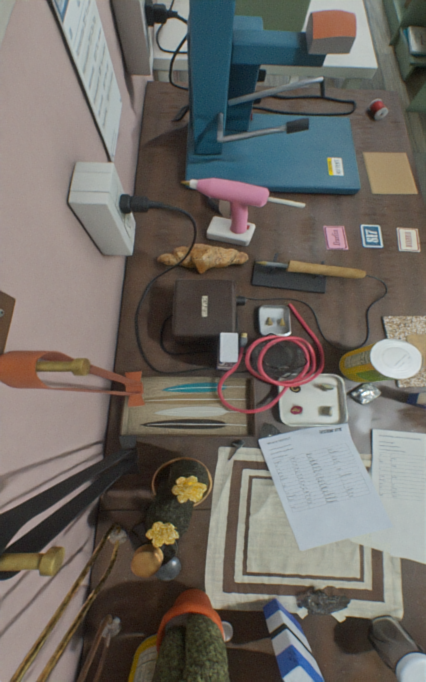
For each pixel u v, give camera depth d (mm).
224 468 469
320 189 617
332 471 473
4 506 237
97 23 389
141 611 412
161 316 543
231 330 460
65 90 321
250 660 400
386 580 432
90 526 426
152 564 312
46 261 291
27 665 178
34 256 270
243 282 569
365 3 2366
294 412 485
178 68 804
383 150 683
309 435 489
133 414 486
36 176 270
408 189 651
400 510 459
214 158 622
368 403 508
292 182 610
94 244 416
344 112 706
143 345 525
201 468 347
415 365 427
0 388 229
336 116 710
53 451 313
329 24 416
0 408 229
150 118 687
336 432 486
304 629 412
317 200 633
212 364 519
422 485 471
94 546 444
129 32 493
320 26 417
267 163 623
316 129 657
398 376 421
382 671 401
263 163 623
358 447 486
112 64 476
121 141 535
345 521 452
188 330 458
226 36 422
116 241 403
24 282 256
